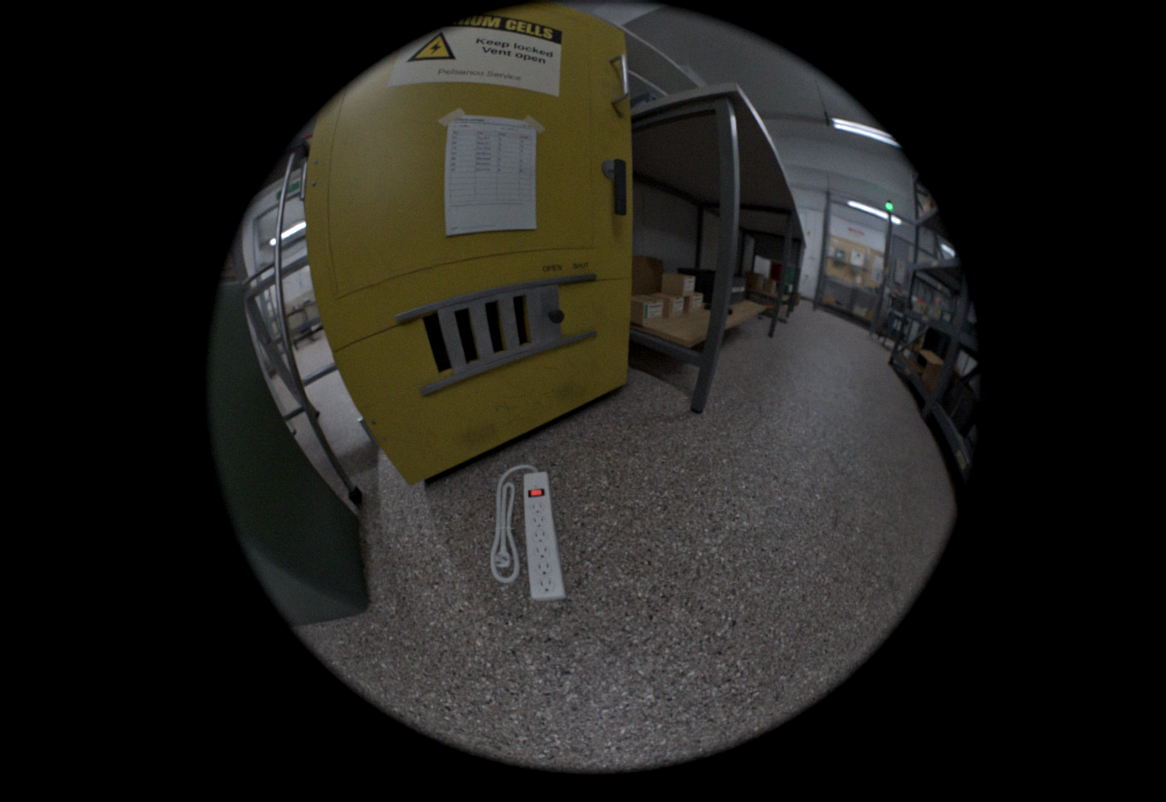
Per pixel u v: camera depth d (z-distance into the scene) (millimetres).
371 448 498
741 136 338
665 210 1154
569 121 247
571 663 171
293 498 130
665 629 212
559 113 227
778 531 314
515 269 344
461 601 235
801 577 218
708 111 246
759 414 628
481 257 300
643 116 351
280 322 182
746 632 173
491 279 326
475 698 91
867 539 203
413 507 373
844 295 3228
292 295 2360
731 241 393
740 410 651
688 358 611
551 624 226
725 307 478
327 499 224
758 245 1859
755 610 201
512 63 115
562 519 392
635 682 140
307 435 482
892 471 305
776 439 530
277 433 138
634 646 193
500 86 144
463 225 256
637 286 950
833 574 189
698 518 377
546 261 372
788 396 703
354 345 219
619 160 313
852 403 630
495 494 432
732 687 96
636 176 855
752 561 279
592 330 507
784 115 727
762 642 147
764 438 539
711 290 1066
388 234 193
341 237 145
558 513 403
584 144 290
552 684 138
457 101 130
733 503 392
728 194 342
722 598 237
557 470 493
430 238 237
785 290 2482
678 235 1322
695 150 518
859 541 212
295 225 1147
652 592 268
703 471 473
